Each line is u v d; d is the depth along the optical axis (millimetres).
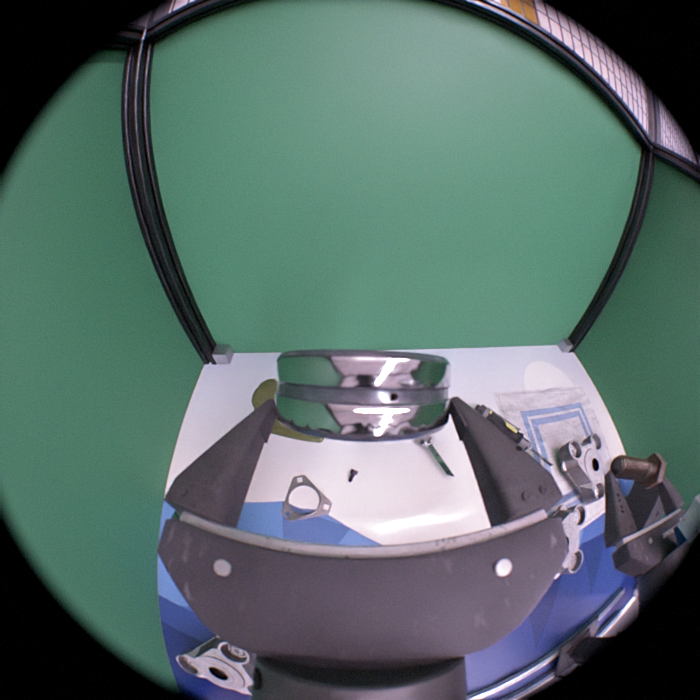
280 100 183
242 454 85
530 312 491
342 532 286
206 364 512
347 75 161
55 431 89
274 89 167
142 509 207
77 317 147
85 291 157
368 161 268
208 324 471
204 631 98
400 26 82
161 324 348
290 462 368
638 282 270
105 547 89
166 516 250
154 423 306
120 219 196
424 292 446
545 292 443
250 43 89
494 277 419
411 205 320
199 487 64
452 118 206
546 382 491
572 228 310
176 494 58
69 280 123
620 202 215
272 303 446
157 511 242
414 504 318
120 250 215
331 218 333
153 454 284
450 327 520
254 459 92
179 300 370
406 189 300
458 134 225
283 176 275
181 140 189
